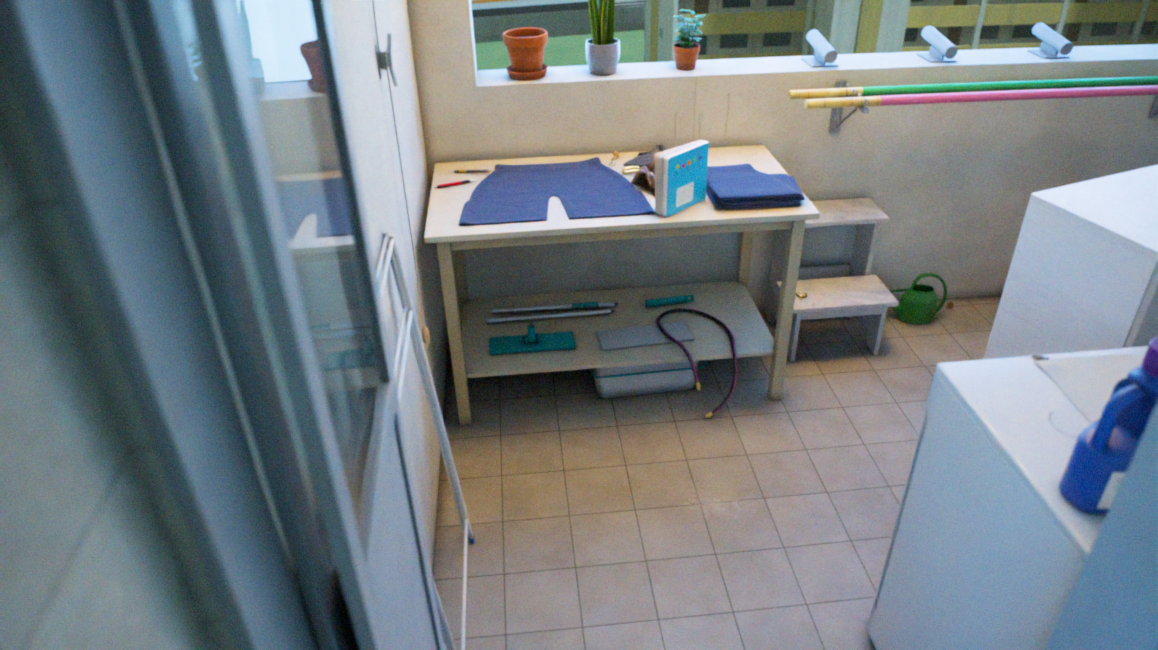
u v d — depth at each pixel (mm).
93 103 513
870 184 3135
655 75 2851
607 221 2454
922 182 3152
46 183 491
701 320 2982
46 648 479
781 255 3111
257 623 746
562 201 2575
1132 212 1912
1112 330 1887
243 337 703
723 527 2391
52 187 492
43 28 460
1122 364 1595
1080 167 3186
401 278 1872
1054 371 1574
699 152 2460
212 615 709
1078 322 1969
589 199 2584
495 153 2919
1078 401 1500
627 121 2904
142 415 589
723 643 2057
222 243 665
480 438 2753
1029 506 1338
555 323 2984
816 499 2479
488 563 2294
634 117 2899
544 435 2760
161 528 645
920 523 1732
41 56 456
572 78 2839
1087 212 1916
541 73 2828
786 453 2658
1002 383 1555
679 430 2768
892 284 3394
